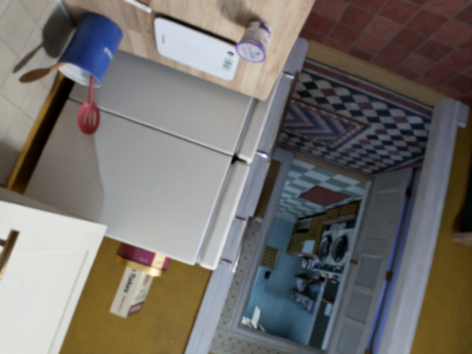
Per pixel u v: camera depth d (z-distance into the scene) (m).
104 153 1.029
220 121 1.086
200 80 1.104
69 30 0.982
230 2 0.699
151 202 1.017
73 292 0.847
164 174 1.037
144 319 1.744
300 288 7.505
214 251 1.011
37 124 1.017
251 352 3.668
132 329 1.729
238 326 3.696
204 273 1.817
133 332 1.727
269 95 1.120
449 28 1.647
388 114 2.622
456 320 1.915
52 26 0.893
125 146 1.039
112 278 1.764
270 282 8.023
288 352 3.708
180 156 1.052
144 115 1.063
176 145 1.057
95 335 1.704
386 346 1.877
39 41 0.863
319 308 5.995
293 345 3.707
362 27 1.857
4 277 0.498
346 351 3.244
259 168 1.931
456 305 1.932
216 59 0.895
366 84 2.354
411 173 3.378
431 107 2.334
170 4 0.765
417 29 1.725
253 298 7.917
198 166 1.052
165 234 1.005
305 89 2.676
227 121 1.089
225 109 1.095
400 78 2.156
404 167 3.464
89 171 1.015
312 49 2.184
